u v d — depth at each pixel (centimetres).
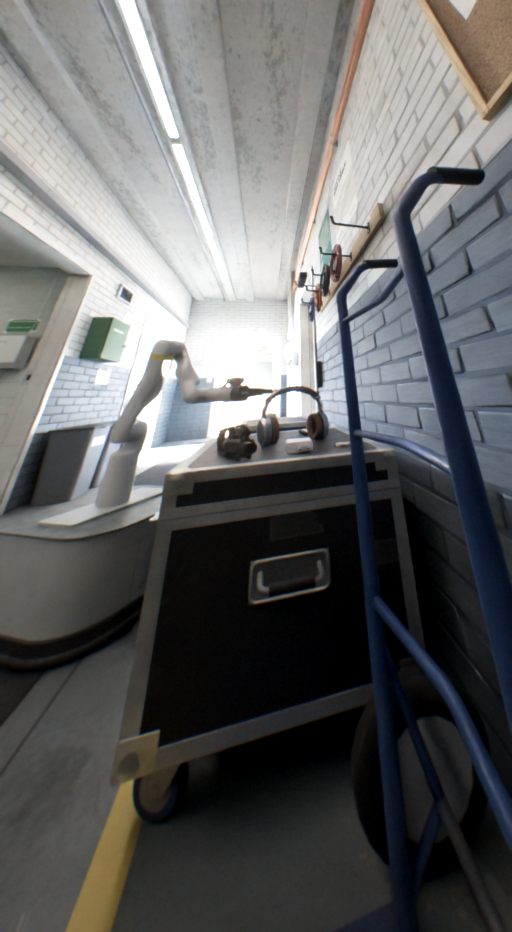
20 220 174.7
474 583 50.8
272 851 38.9
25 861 39.2
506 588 20.9
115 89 189.8
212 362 526.6
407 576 56.4
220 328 560.3
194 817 42.5
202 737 42.3
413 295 33.0
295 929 33.1
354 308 130.0
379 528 59.3
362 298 119.3
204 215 307.4
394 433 84.9
